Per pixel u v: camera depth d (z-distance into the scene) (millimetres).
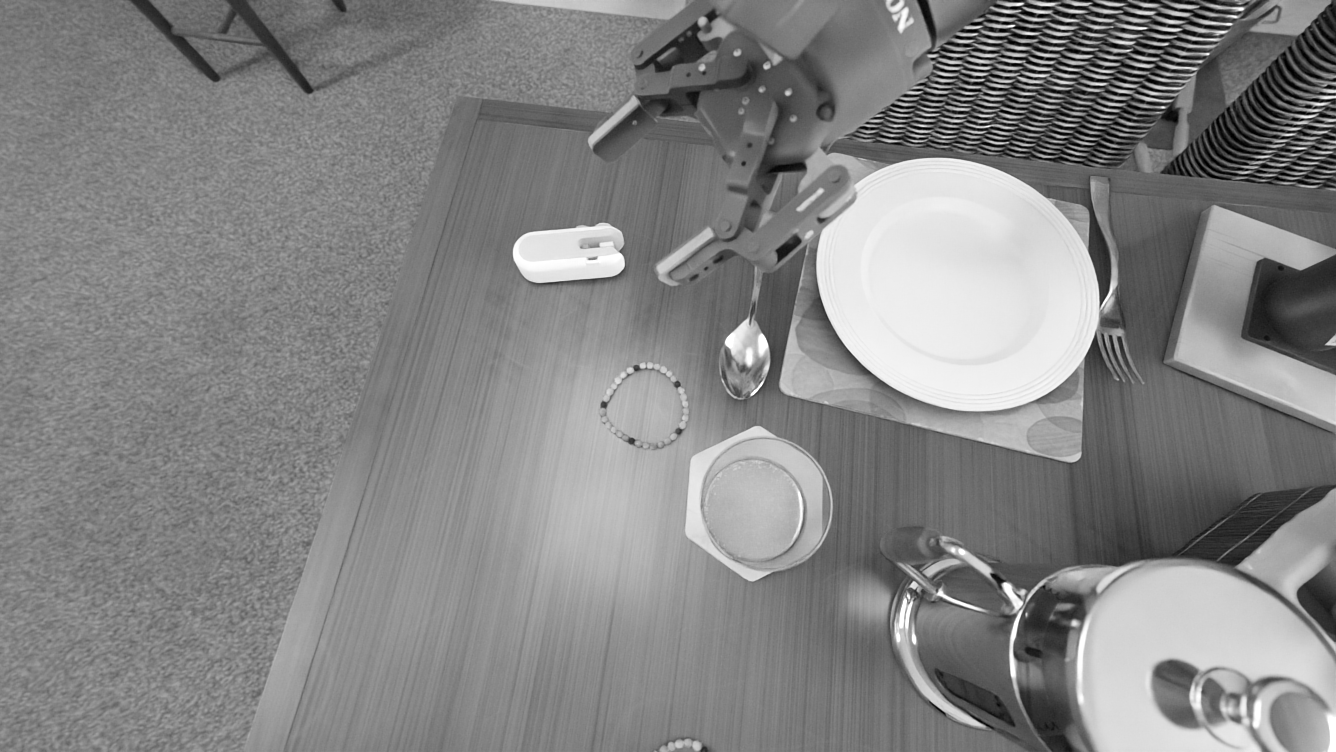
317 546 410
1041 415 443
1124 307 479
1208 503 428
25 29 1533
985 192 488
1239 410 451
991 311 463
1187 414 450
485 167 514
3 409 1207
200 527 1137
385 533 413
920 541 294
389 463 429
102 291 1296
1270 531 372
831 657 391
